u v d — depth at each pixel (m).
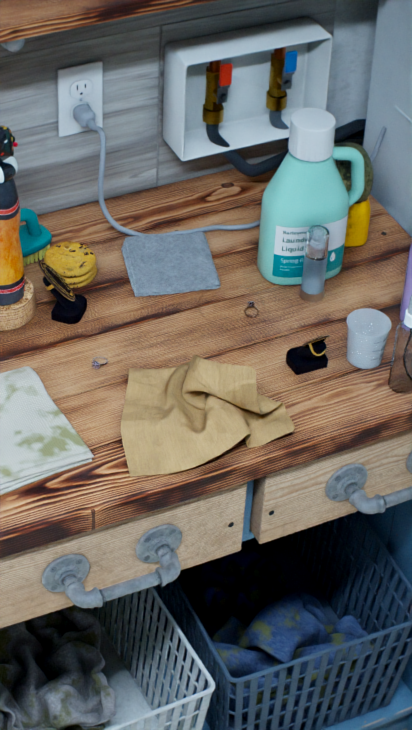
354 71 2.420
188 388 1.974
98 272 2.224
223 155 2.322
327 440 1.972
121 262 2.242
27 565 1.905
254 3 2.242
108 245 2.273
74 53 2.173
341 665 2.602
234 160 2.309
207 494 1.961
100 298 2.180
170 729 2.366
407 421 2.018
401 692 2.646
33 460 1.924
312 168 2.086
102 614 2.734
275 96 2.314
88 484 1.905
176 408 1.961
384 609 2.587
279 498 2.029
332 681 2.472
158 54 2.233
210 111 2.283
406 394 2.032
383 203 2.420
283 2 2.264
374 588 2.611
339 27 2.349
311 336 2.120
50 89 2.196
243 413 1.969
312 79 2.344
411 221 2.352
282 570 2.855
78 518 1.869
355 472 2.053
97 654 2.549
